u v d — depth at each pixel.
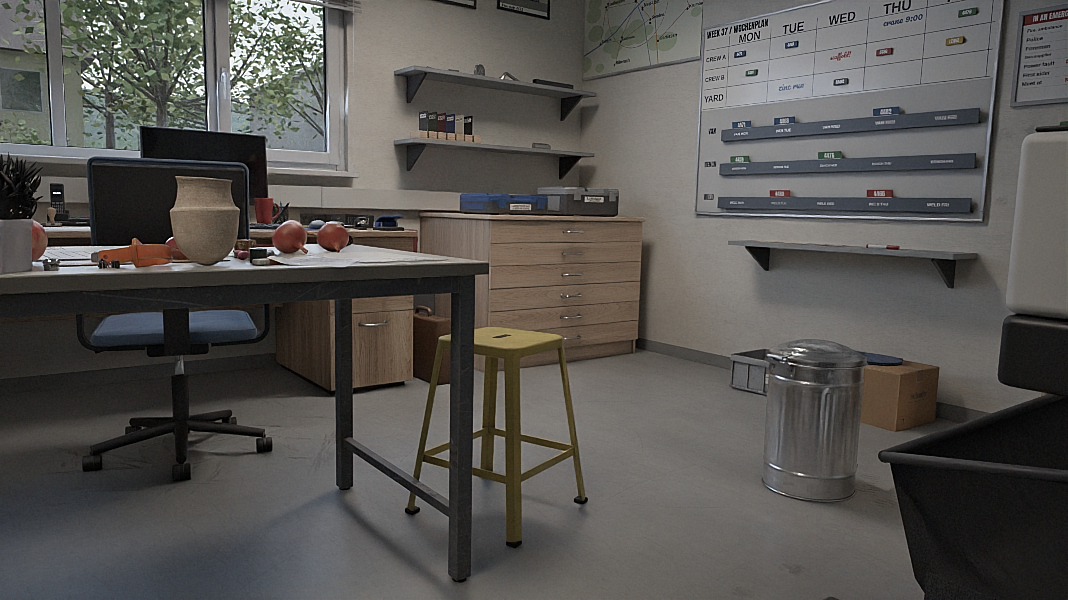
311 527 1.978
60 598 1.598
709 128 4.108
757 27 3.824
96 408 3.045
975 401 3.092
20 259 1.160
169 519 2.006
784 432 2.266
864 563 1.849
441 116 4.213
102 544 1.851
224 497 2.163
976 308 3.069
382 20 4.065
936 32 3.124
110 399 3.186
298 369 3.619
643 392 3.538
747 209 3.936
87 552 1.808
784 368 2.254
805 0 3.613
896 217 3.294
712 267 4.159
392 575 1.732
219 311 2.666
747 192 3.930
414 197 4.247
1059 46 2.778
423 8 4.203
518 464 1.906
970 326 3.091
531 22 4.654
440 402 3.268
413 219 4.315
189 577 1.700
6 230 1.128
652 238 4.515
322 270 1.400
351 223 3.902
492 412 2.324
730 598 1.666
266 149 3.785
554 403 3.298
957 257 2.946
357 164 4.072
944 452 1.017
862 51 3.385
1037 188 0.676
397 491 2.241
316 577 1.714
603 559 1.837
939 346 3.196
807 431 2.220
